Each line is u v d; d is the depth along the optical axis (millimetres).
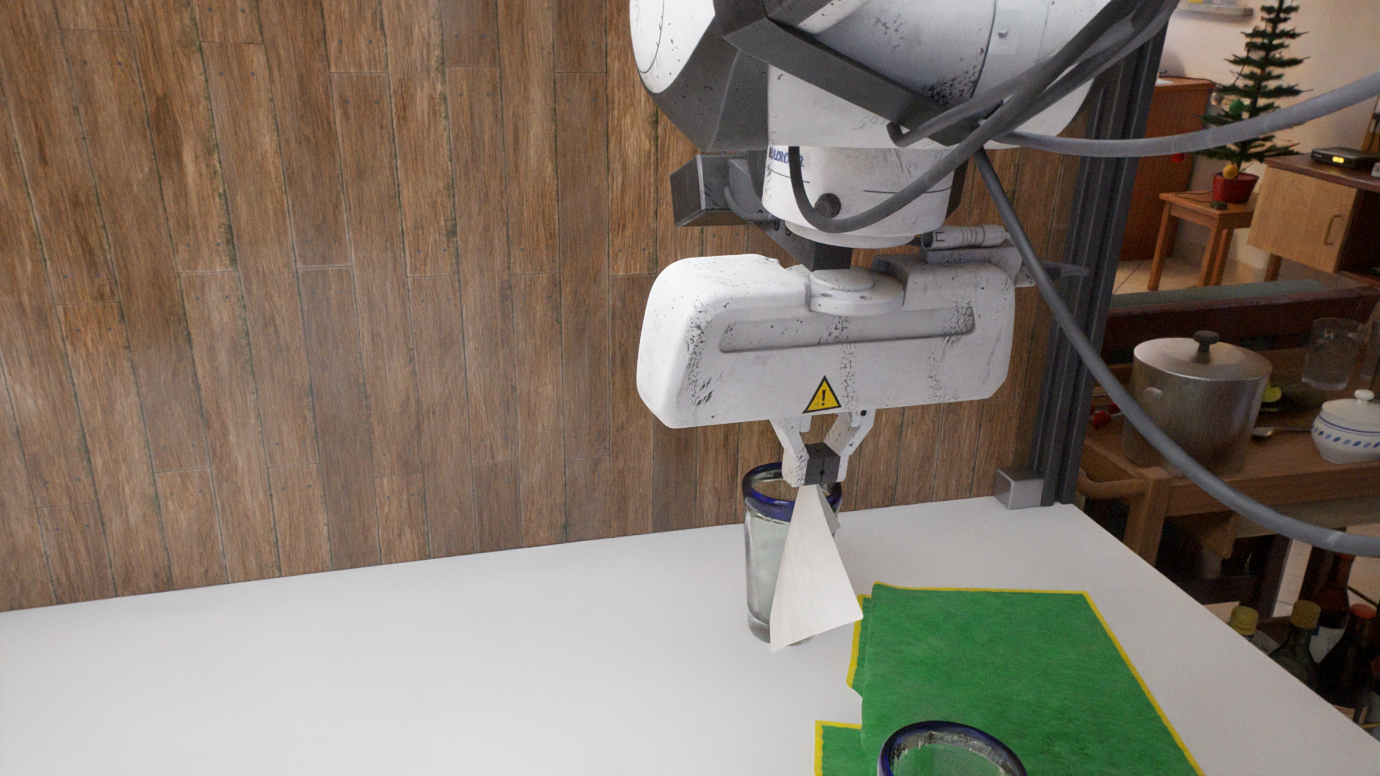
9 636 1100
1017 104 315
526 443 1202
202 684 1034
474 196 1089
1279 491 1615
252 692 1023
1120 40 305
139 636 1099
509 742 964
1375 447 1672
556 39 1053
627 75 1081
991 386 635
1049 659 1082
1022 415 1347
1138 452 1686
